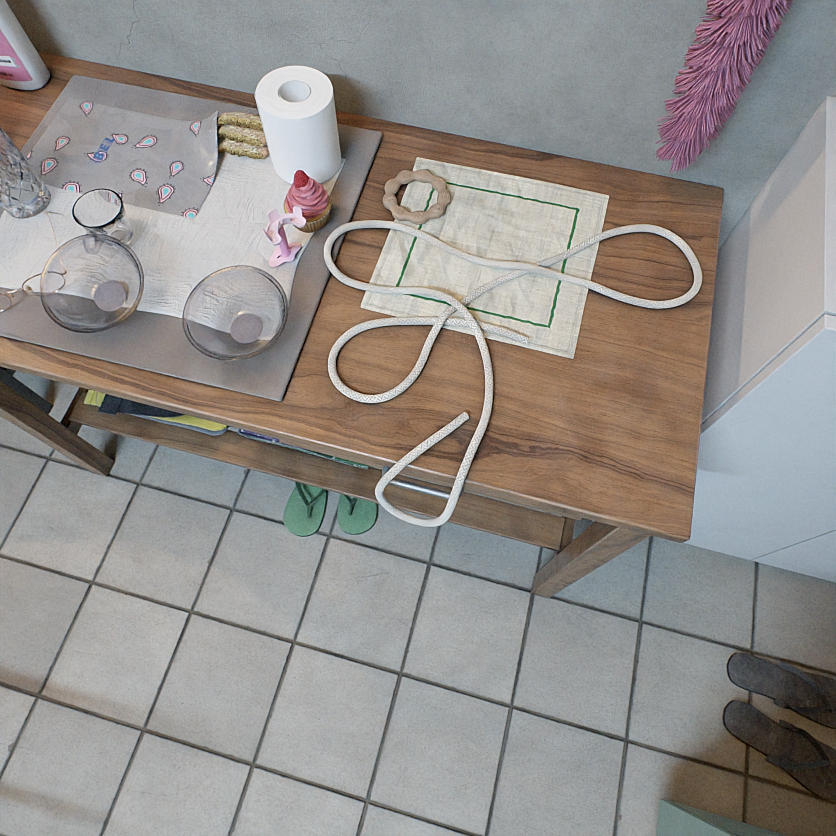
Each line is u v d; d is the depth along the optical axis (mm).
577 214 871
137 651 1346
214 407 750
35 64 942
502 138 927
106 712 1298
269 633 1367
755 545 1251
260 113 800
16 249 833
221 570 1417
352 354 780
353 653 1346
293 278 815
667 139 758
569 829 1216
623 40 749
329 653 1350
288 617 1376
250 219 855
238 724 1290
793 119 781
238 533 1452
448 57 831
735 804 1234
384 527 1458
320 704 1305
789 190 783
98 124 925
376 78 891
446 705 1305
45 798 1235
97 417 1326
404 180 881
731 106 723
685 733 1285
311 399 755
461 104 892
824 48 697
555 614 1380
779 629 1369
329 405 751
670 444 732
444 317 778
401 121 949
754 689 1307
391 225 851
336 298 814
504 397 756
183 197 869
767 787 1246
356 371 770
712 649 1351
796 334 667
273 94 789
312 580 1409
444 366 774
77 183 878
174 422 1303
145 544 1440
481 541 1446
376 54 856
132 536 1448
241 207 864
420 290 803
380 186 892
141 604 1386
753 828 1083
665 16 711
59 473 1510
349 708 1302
